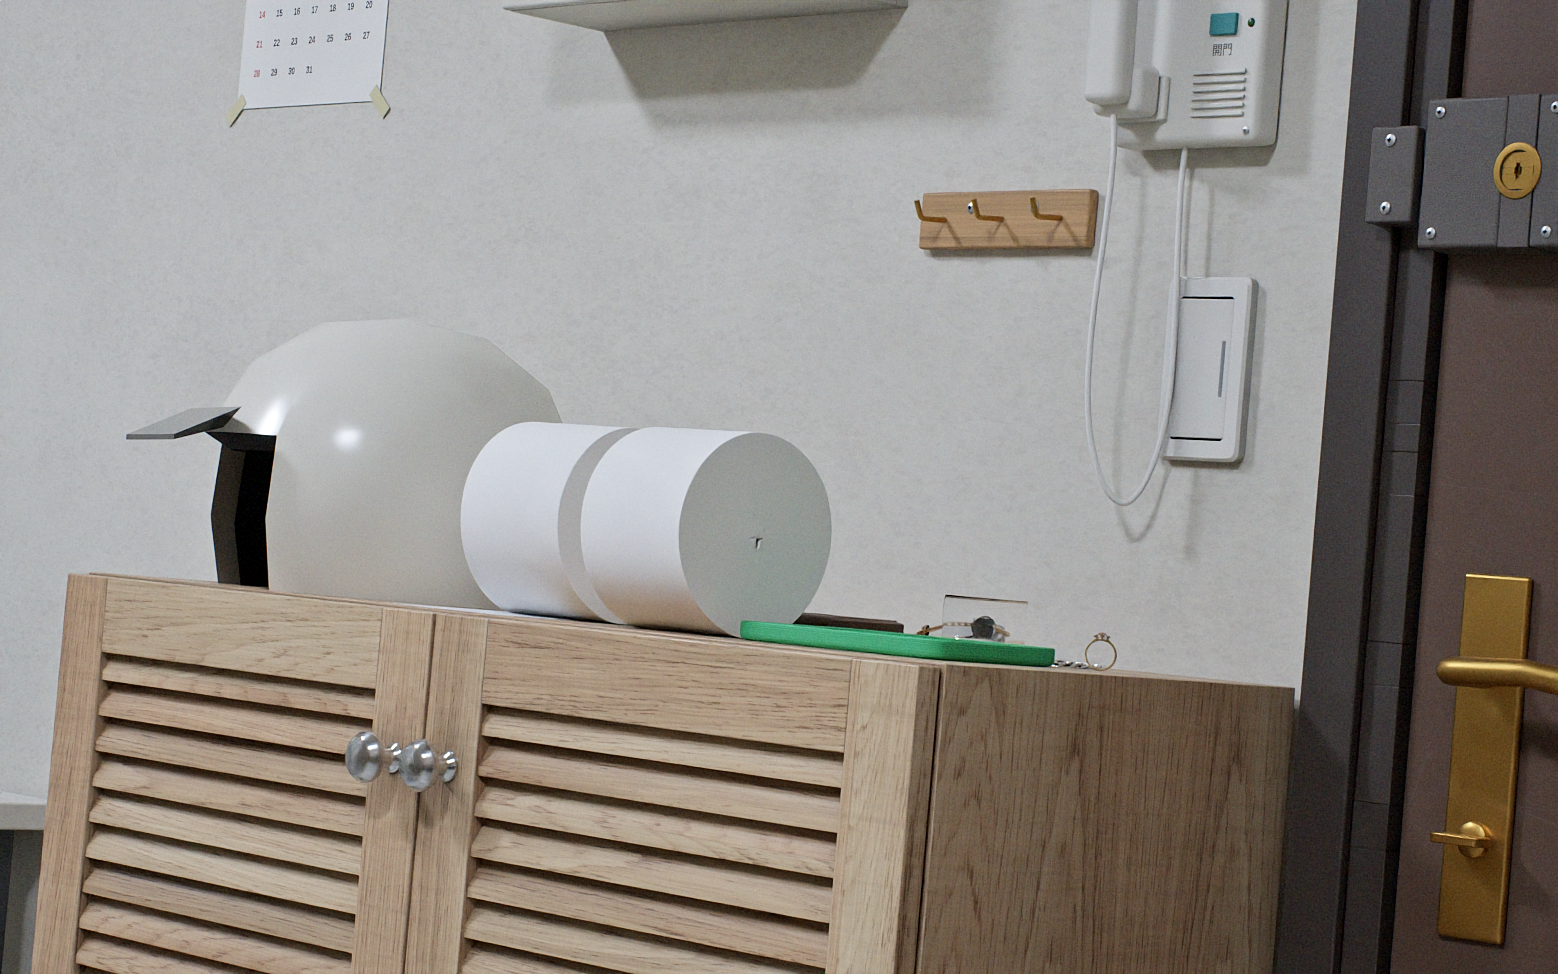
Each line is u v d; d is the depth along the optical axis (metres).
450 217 2.949
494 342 2.894
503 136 2.907
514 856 2.280
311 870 2.450
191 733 2.568
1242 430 2.318
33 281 3.410
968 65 2.532
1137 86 2.342
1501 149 2.154
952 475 2.510
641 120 2.784
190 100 3.241
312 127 3.101
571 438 2.388
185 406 3.207
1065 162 2.457
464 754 2.321
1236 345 2.322
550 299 2.847
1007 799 2.083
